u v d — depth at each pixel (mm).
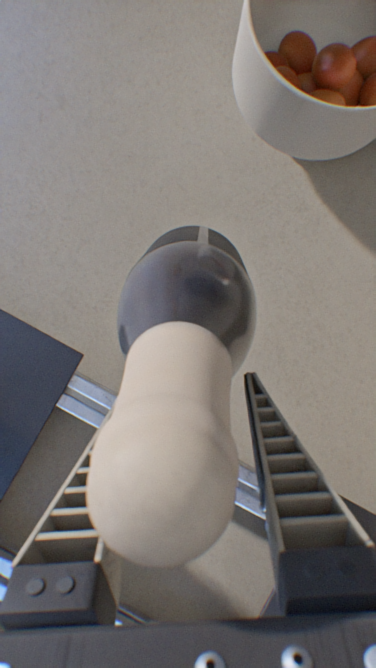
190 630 102
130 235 566
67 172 566
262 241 573
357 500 561
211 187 574
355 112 430
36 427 502
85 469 155
